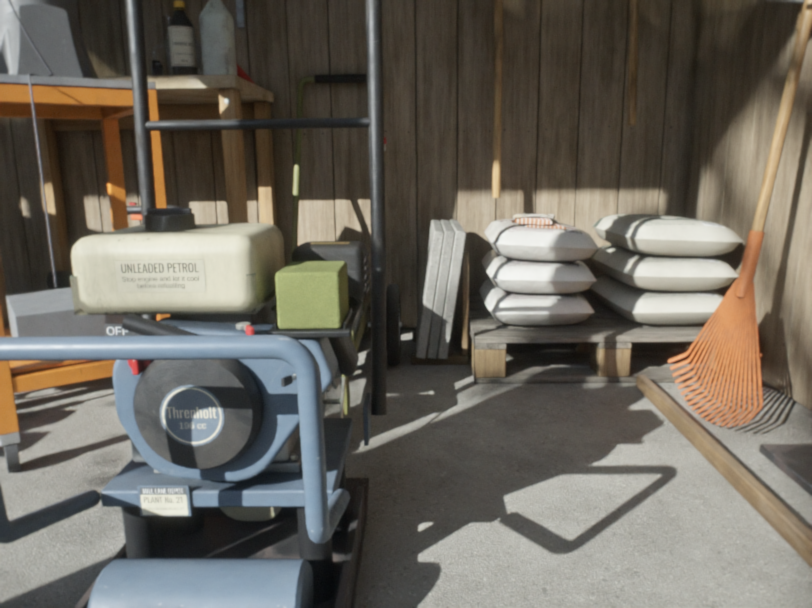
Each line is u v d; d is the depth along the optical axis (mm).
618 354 1865
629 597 961
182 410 807
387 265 2443
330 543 934
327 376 827
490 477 1332
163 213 882
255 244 814
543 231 1912
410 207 2396
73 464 1417
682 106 2303
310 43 2285
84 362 1447
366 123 1129
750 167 1902
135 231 865
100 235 821
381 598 967
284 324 815
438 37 2271
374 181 1140
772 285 1791
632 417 1631
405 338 2394
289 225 2419
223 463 828
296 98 2325
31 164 2392
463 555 1069
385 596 971
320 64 2299
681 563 1040
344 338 941
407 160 2361
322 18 2267
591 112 2313
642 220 1961
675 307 1910
